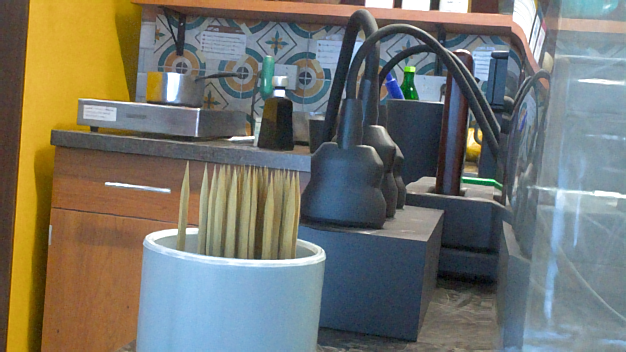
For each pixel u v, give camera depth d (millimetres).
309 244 200
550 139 429
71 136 2047
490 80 612
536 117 461
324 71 2496
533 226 366
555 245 354
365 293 312
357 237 311
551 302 403
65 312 2103
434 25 2246
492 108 613
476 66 2392
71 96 2245
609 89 588
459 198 431
